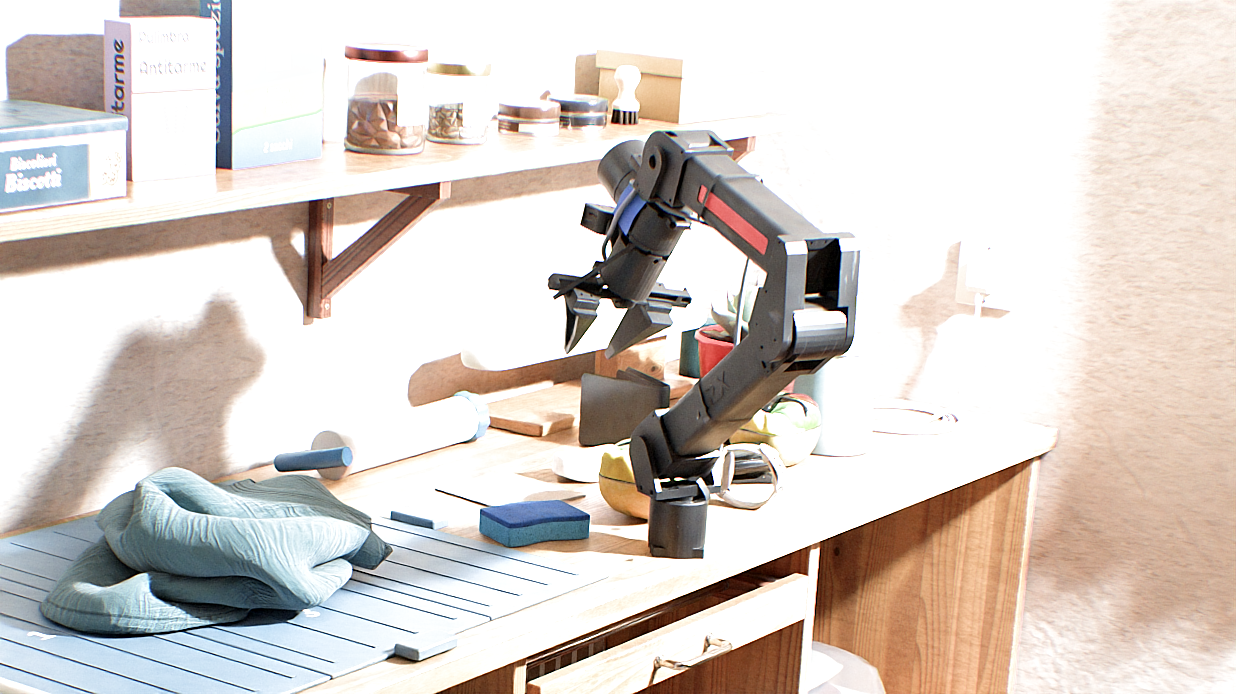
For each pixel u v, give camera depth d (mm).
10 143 2282
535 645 2403
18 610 2357
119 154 2398
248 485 2527
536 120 2996
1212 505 3192
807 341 2402
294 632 2332
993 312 3310
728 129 3207
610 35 3305
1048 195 3232
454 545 2628
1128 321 3205
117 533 2353
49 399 2631
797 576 2842
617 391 3038
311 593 2345
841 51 3359
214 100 2570
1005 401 3326
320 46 2704
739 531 2748
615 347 2729
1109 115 3163
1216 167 3099
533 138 2986
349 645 2304
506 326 3254
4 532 2619
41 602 2381
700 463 2638
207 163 2581
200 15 2602
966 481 3098
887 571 3457
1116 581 3289
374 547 2488
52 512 2668
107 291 2666
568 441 3100
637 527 2745
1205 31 3073
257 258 2843
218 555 2323
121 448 2731
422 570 2538
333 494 2816
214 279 2793
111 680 2186
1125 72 3140
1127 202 3173
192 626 2321
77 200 2365
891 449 3135
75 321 2637
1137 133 3147
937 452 3131
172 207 2430
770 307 2400
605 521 2762
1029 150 3234
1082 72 3172
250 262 2835
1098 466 3270
